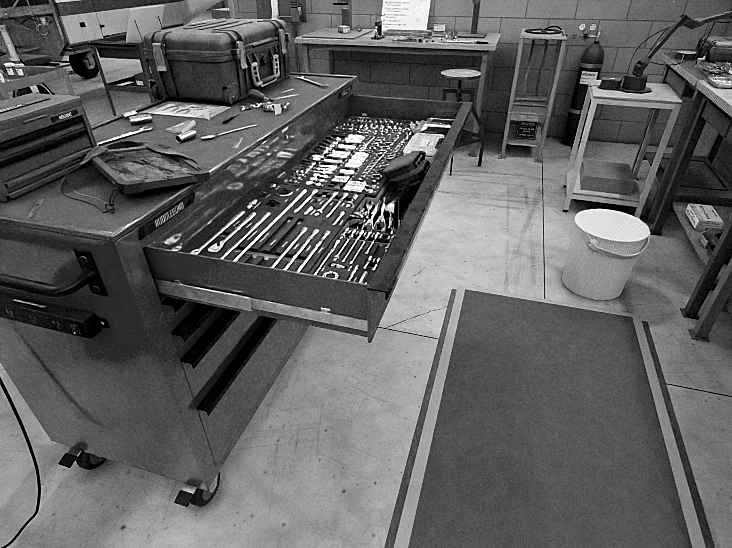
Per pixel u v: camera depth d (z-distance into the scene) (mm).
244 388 1474
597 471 1564
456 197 3386
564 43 3439
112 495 1516
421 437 1689
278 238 1154
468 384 1887
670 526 1411
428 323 2219
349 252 1094
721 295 1973
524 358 2007
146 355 1049
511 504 1472
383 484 1541
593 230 2221
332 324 917
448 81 4498
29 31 4843
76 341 1106
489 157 4060
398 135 1795
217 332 1214
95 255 905
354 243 1128
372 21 4404
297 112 1577
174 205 1006
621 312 2272
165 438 1249
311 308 910
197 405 1229
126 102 5746
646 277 2522
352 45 3885
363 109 2023
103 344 1078
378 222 1253
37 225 907
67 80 2906
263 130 1413
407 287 2463
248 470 1587
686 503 1473
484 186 3545
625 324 2188
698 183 3021
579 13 3894
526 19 4029
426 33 3907
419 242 2853
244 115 1551
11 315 1058
